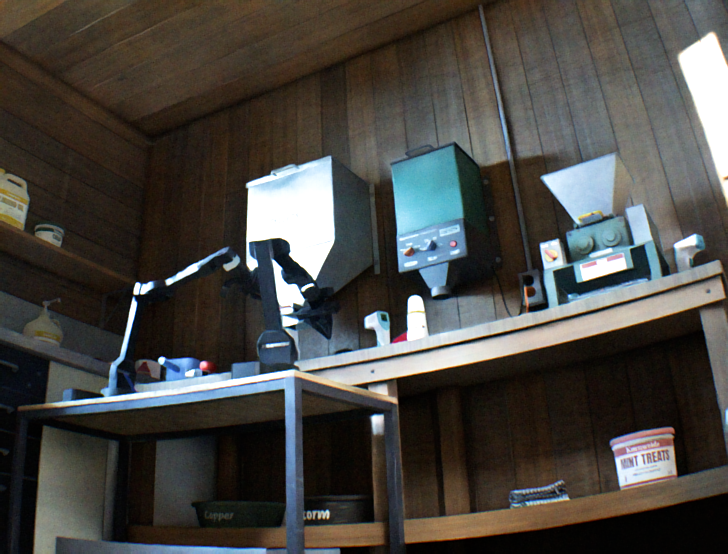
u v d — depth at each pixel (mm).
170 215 3777
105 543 1749
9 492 1993
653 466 1619
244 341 3111
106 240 3598
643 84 2707
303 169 3024
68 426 2219
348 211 2943
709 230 2284
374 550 2300
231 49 3567
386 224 3037
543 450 2205
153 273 3627
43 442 2195
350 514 1996
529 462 2207
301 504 1454
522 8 3222
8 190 2981
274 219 2979
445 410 2398
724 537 1721
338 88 3591
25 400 2212
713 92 2524
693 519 1810
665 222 2391
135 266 3703
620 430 2103
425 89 3293
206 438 2847
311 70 3716
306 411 1991
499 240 2718
